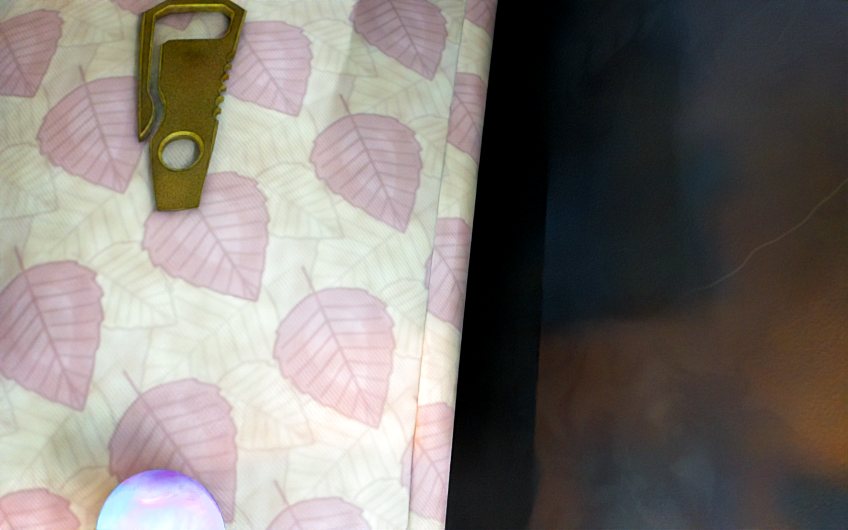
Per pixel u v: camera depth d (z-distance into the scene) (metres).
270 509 0.161
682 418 0.165
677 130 0.149
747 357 0.144
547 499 0.219
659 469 0.173
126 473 0.139
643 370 0.176
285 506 0.163
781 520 0.139
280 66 0.133
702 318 0.155
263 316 0.150
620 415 0.186
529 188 0.215
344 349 0.164
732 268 0.144
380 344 0.169
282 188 0.144
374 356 0.169
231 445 0.153
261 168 0.140
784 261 0.129
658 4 0.137
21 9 0.080
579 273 0.196
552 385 0.213
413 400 0.178
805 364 0.129
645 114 0.157
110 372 0.132
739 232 0.139
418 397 0.178
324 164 0.148
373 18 0.142
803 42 0.103
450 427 0.188
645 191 0.165
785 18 0.103
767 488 0.142
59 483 0.129
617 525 0.190
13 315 0.114
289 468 0.162
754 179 0.131
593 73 0.171
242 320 0.148
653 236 0.166
